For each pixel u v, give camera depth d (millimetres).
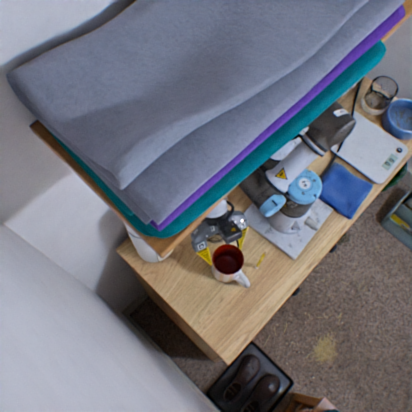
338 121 822
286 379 1835
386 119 1309
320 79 512
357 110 1360
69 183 797
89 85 485
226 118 482
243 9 543
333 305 1960
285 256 1173
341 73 633
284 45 505
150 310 1941
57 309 472
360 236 2090
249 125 481
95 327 635
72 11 527
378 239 2085
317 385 1829
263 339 1899
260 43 507
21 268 491
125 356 660
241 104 490
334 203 1217
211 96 458
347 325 1927
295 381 1834
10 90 537
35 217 787
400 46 1682
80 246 1033
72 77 487
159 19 534
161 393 668
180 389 1109
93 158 440
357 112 1336
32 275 520
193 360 1861
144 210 443
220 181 562
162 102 476
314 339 1902
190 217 543
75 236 973
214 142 470
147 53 519
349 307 1958
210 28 533
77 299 742
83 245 1042
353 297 1975
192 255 1171
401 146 1291
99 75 494
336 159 1291
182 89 484
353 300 1970
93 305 927
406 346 1895
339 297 1975
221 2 549
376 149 1286
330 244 1188
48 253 927
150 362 988
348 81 628
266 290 1136
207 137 472
